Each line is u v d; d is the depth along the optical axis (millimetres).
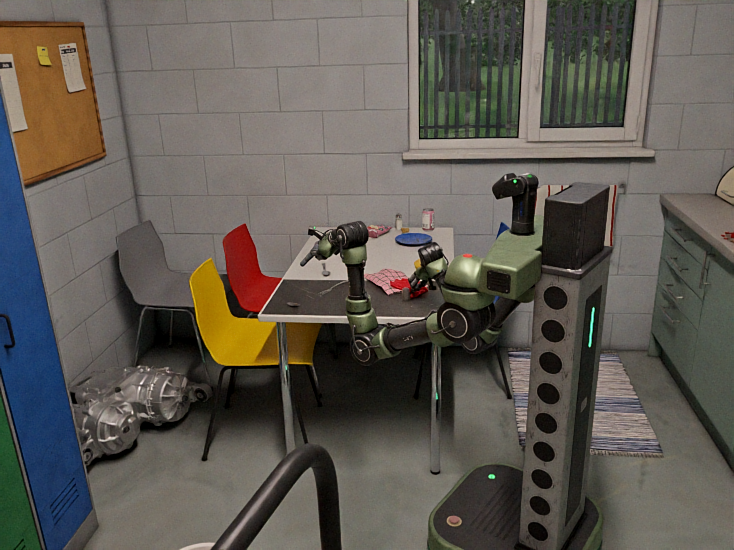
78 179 3140
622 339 3674
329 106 3414
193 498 2630
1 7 2586
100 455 2860
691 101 3196
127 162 3618
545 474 1841
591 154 3293
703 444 2853
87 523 2415
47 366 2165
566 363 1696
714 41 3092
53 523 2208
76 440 2340
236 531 658
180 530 2462
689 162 3297
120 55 3452
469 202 3504
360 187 3547
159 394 2960
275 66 3376
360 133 3444
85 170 3199
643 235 3455
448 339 1709
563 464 1798
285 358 2616
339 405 3249
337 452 2886
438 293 2650
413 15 3280
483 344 2251
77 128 3103
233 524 668
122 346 3586
